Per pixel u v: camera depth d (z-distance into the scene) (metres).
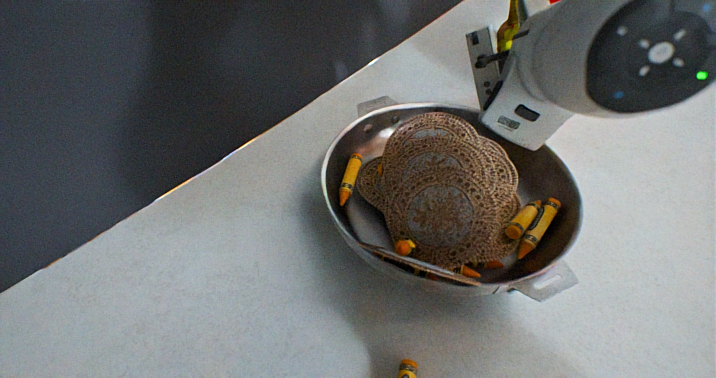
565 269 0.440
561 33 0.309
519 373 0.437
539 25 0.377
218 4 0.497
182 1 0.464
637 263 0.529
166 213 0.553
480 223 0.479
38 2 0.375
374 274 0.503
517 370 0.439
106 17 0.417
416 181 0.516
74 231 0.502
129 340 0.446
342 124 0.683
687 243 0.551
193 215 0.552
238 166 0.613
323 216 0.557
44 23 0.385
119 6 0.421
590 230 0.559
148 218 0.547
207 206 0.562
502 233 0.519
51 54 0.399
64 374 0.425
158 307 0.469
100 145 0.472
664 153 0.658
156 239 0.526
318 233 0.539
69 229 0.496
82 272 0.495
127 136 0.490
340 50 0.712
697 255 0.540
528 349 0.453
